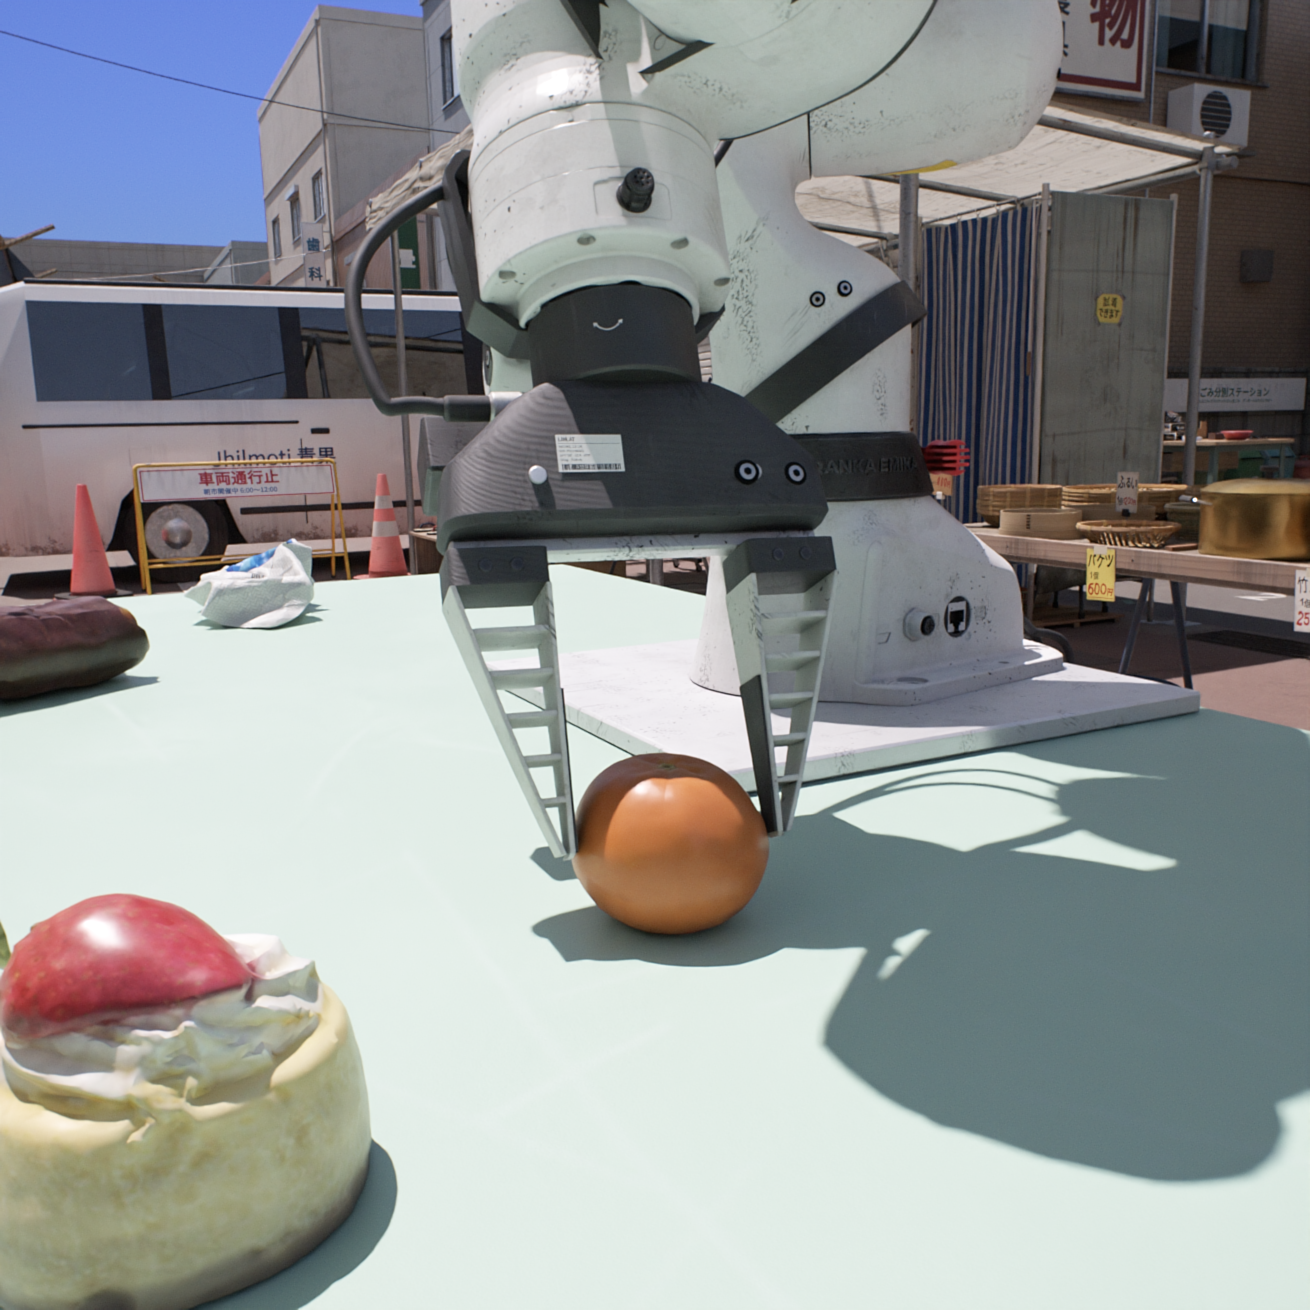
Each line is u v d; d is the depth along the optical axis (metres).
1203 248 5.292
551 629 0.375
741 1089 0.291
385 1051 0.313
